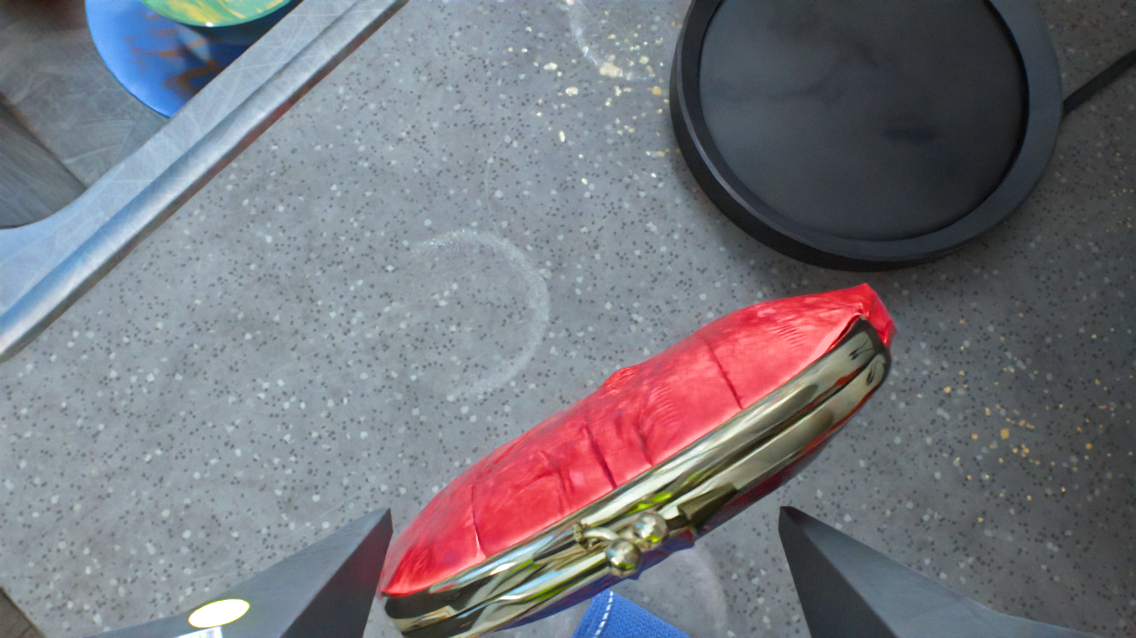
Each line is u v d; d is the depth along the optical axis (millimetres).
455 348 286
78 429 276
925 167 288
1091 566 273
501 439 278
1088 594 271
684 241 297
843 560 103
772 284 294
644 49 315
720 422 97
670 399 106
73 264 285
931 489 278
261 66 307
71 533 268
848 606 95
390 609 107
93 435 275
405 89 309
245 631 83
